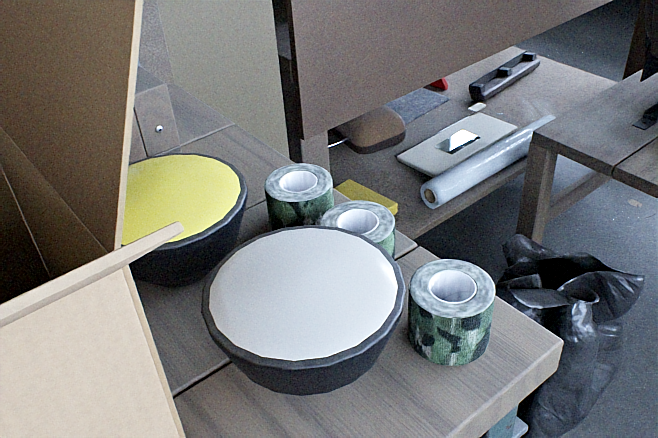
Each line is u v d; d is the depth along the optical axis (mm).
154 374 288
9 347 234
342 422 425
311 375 379
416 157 1692
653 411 1392
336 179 1663
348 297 405
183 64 870
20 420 252
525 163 1675
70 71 269
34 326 237
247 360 380
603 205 1971
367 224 531
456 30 1205
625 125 1471
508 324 485
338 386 406
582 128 1471
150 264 477
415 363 460
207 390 451
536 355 460
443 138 1761
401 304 408
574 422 1293
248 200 630
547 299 1196
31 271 477
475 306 432
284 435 419
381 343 392
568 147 1416
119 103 237
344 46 1045
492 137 1745
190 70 881
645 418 1379
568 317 1171
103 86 246
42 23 286
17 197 432
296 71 1010
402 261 547
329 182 558
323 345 380
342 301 402
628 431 1357
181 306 519
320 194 545
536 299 1200
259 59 946
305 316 394
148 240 151
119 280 252
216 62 902
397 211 1542
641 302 1645
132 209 492
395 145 1780
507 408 457
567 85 2005
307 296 406
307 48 998
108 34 237
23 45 310
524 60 2102
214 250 496
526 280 1228
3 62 336
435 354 453
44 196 332
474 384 443
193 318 507
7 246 456
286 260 435
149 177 525
